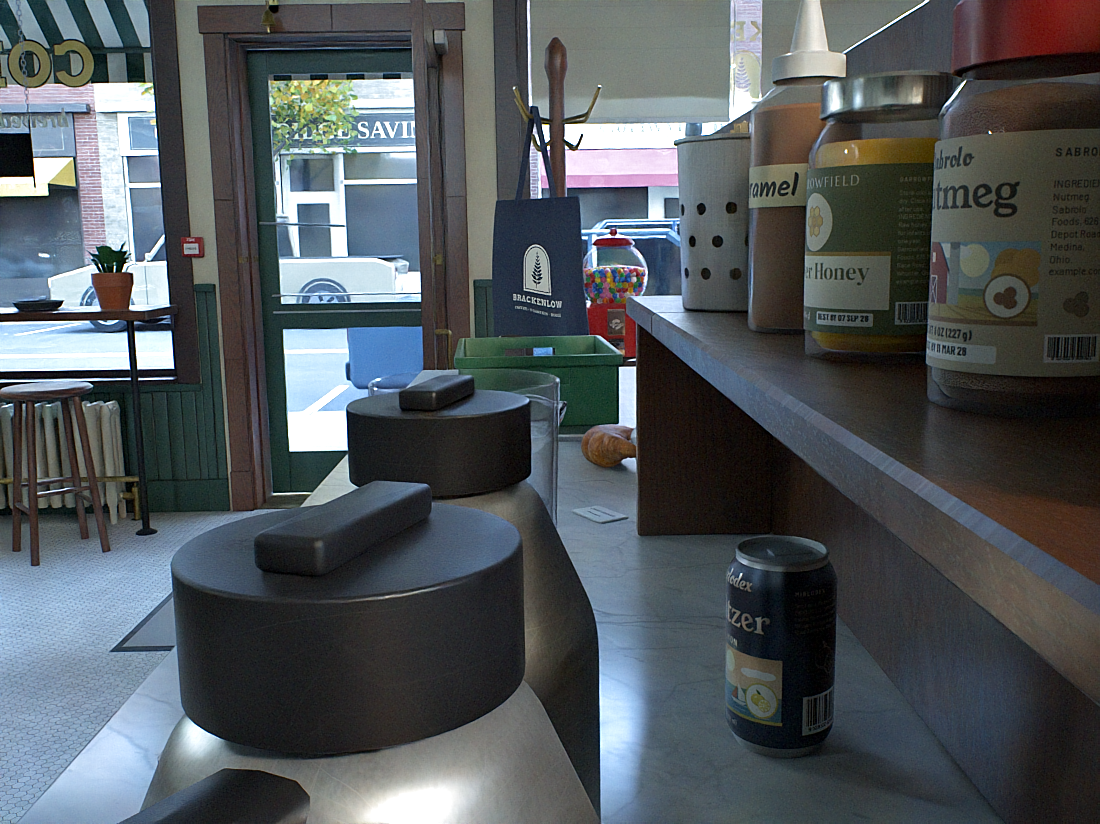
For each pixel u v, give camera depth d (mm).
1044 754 504
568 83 4671
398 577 202
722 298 818
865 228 465
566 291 2919
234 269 4697
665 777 607
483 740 212
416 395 399
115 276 4408
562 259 2916
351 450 410
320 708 194
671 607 887
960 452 280
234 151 4637
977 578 215
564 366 1736
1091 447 284
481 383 1735
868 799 580
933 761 621
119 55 5742
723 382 509
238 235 4695
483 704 209
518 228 3024
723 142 795
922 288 464
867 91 461
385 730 196
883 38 718
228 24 4528
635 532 1115
